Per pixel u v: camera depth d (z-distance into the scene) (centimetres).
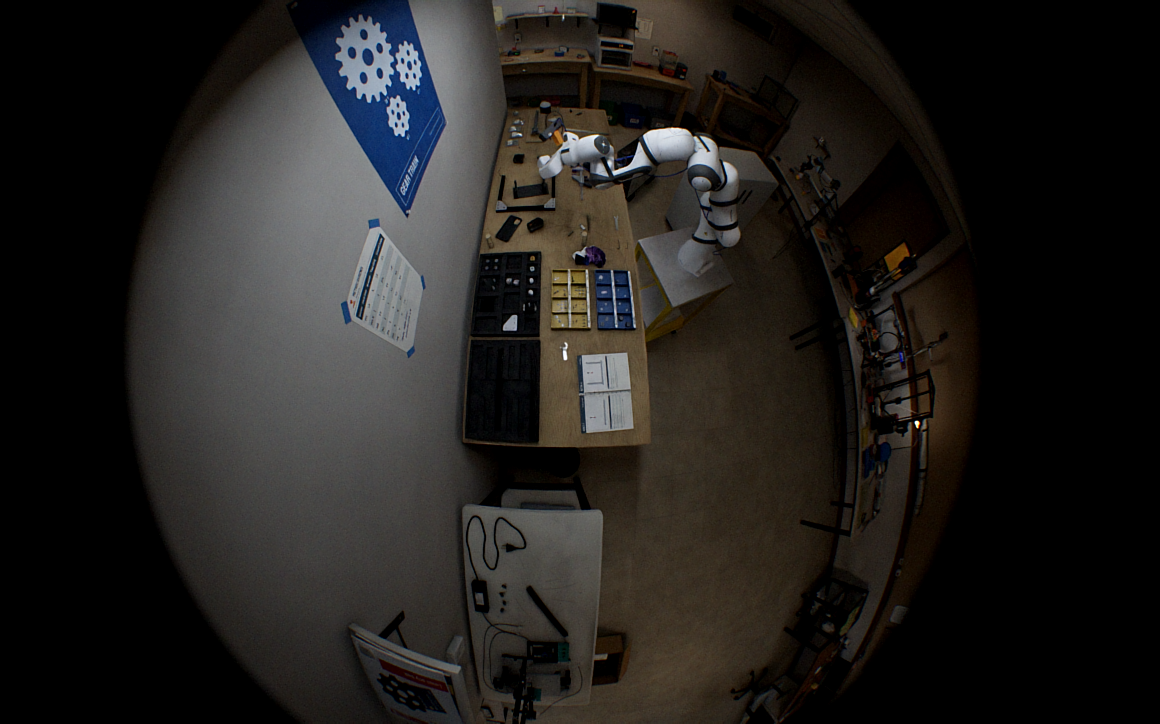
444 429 85.2
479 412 97.9
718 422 179.0
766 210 241.5
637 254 131.5
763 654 96.1
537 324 106.3
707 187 64.4
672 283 117.2
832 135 120.6
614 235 121.2
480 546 85.5
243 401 16.1
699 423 179.6
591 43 197.0
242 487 12.9
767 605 122.0
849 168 115.3
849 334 118.6
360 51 22.2
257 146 12.0
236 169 10.0
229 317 14.1
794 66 119.5
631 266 116.3
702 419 180.3
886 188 78.0
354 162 34.3
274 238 20.4
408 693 16.4
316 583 19.8
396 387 57.2
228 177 9.1
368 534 38.0
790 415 175.8
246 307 17.0
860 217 134.1
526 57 194.9
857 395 106.7
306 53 11.1
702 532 155.7
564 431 97.9
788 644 90.5
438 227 77.8
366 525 38.2
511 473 174.1
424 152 60.6
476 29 70.5
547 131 76.8
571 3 145.3
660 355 194.7
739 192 152.2
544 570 82.6
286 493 20.8
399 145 47.8
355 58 22.1
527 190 129.9
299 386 27.4
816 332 196.7
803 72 111.2
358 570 31.3
